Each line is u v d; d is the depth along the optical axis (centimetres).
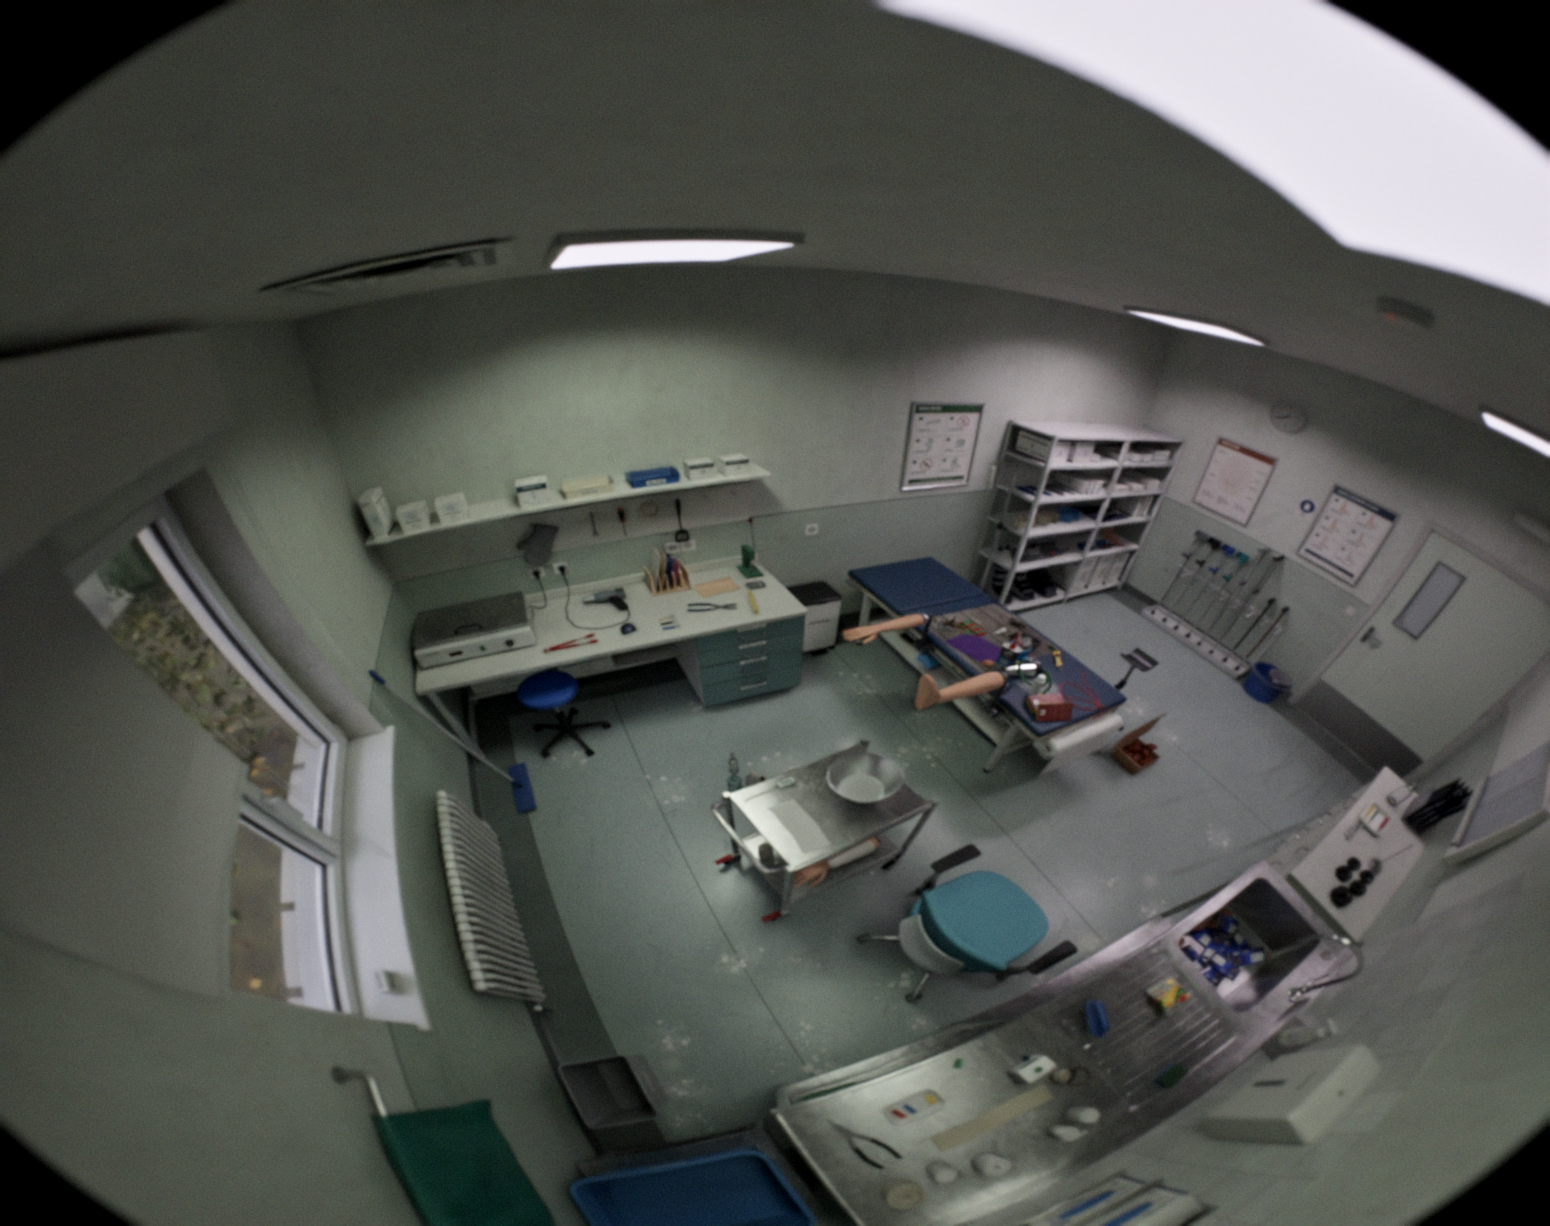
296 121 12.2
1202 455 349.3
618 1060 161.6
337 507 200.4
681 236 100.2
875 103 24.7
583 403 237.2
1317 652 310.2
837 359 263.6
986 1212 55.3
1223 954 142.8
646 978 199.3
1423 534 208.6
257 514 128.9
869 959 209.2
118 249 18.2
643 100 23.6
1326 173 12.2
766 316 232.3
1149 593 451.8
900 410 302.0
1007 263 134.7
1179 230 49.5
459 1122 67.8
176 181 12.3
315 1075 51.6
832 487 329.3
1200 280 87.0
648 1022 179.8
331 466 197.2
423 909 149.2
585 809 280.4
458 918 156.9
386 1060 74.6
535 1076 131.9
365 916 125.6
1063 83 15.3
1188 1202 26.6
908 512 366.5
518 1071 124.8
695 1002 190.0
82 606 53.2
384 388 191.6
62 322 27.3
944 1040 162.7
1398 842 142.3
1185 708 342.2
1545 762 82.5
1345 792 260.8
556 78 17.0
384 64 8.9
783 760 313.3
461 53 10.3
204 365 81.1
